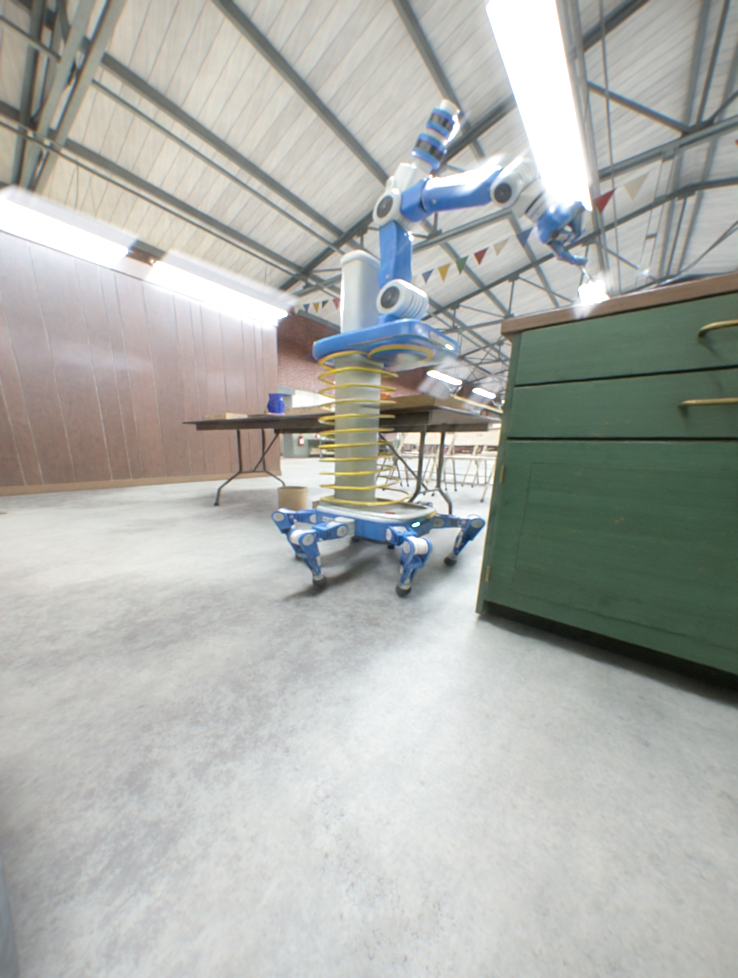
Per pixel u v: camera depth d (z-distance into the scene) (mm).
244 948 284
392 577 1090
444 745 480
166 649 690
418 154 945
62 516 1871
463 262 5460
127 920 299
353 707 547
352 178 5458
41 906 307
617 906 314
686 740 496
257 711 535
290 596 940
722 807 403
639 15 3926
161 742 477
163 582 1018
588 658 686
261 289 7961
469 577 1101
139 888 321
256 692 576
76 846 353
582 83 3031
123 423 2993
